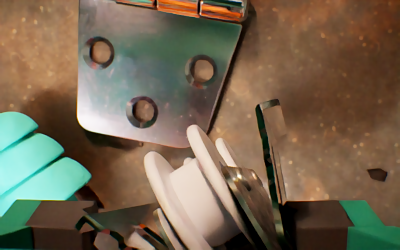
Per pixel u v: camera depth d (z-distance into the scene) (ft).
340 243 0.359
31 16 0.706
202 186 0.357
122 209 0.396
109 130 0.705
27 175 0.641
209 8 0.650
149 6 0.666
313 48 0.677
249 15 0.679
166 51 0.684
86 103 0.703
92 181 0.729
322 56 0.678
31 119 0.678
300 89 0.686
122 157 0.720
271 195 0.321
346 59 0.675
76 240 0.357
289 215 0.393
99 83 0.698
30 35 0.710
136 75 0.692
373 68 0.673
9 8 0.708
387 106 0.678
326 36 0.674
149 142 0.702
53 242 0.357
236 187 0.321
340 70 0.678
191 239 0.341
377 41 0.668
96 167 0.725
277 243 0.353
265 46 0.683
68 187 0.647
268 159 0.324
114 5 0.682
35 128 0.671
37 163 0.645
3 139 0.646
